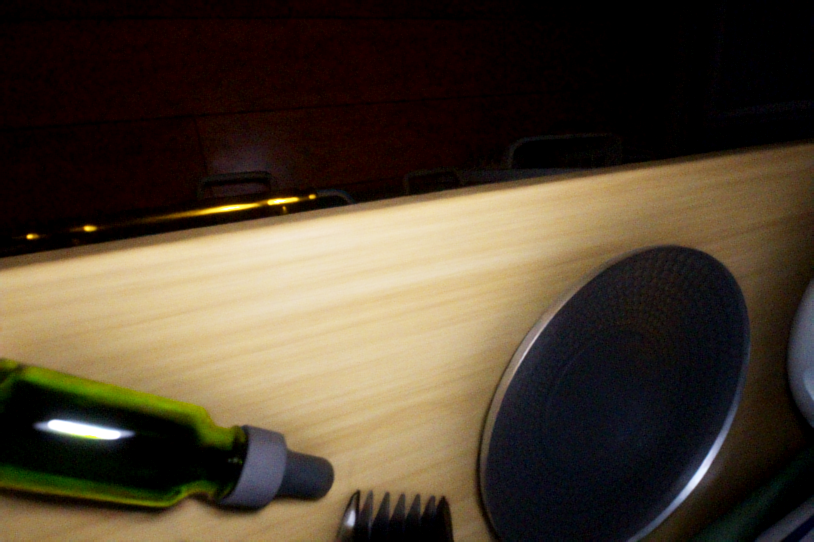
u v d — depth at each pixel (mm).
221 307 111
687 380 192
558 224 148
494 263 141
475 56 1052
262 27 861
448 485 159
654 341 179
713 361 190
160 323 106
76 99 776
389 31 959
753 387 229
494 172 823
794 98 1009
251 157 916
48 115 766
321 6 893
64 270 96
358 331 128
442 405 148
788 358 209
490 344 150
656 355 183
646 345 179
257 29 859
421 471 152
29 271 95
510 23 1065
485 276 141
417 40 988
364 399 135
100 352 103
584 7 1134
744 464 248
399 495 151
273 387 123
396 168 1048
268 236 112
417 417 145
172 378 111
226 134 886
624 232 161
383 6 940
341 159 991
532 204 141
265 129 912
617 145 989
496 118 1118
